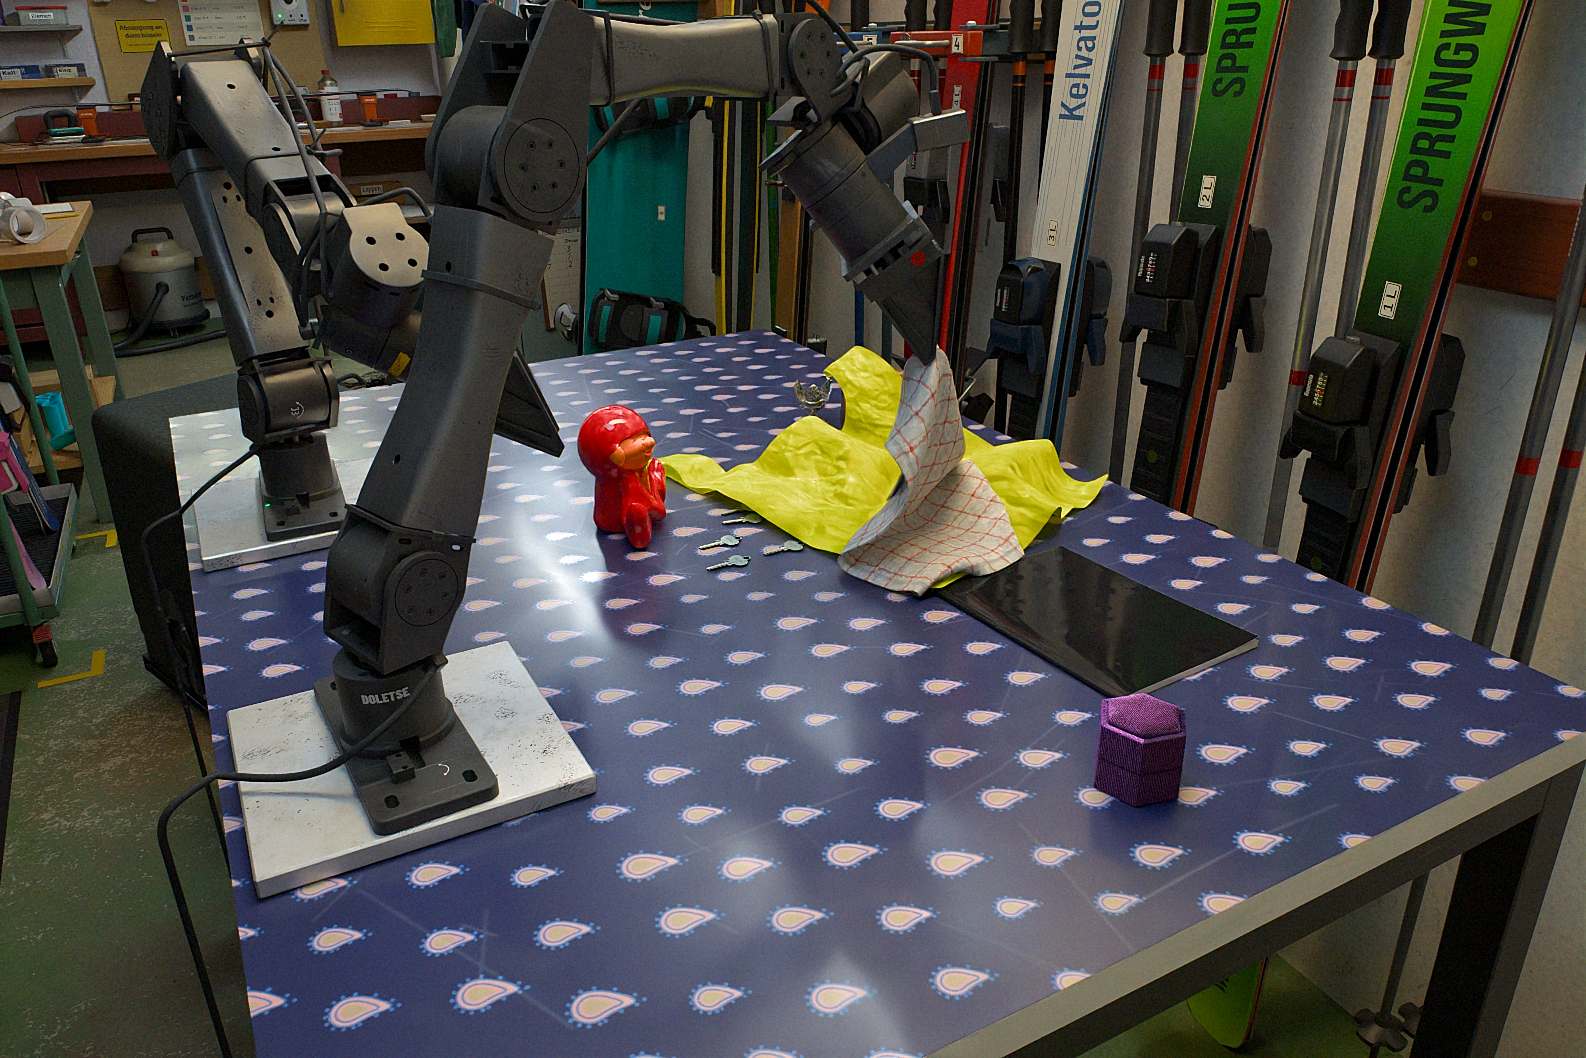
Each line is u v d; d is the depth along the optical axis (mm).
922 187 1705
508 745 747
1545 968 1267
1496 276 1138
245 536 1071
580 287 2798
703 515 1132
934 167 1700
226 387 2254
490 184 665
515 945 603
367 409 1479
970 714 796
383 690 704
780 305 2316
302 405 1074
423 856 670
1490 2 1009
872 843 673
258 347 1050
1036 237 1558
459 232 680
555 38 663
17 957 1683
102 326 3855
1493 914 844
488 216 669
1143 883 636
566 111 681
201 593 996
